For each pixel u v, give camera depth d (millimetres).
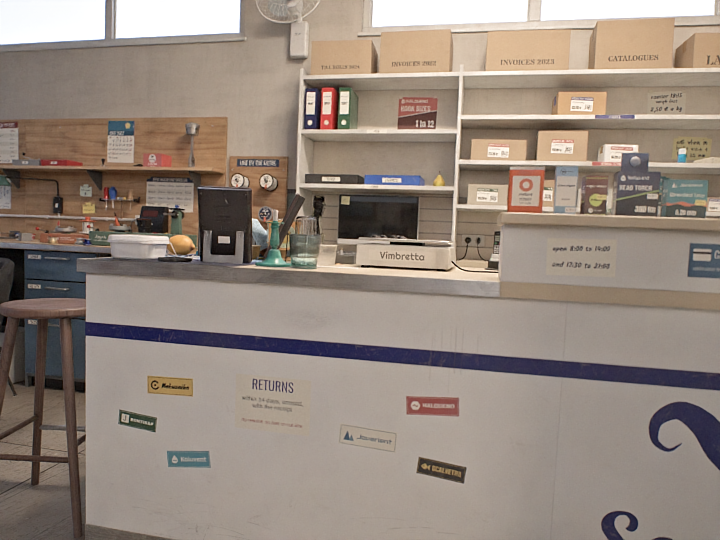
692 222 1165
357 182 3269
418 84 3301
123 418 1558
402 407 1386
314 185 3308
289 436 1455
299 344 1431
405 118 3436
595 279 1253
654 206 1245
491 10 3375
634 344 1262
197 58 3729
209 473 1512
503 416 1334
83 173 3945
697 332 1232
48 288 3262
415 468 1388
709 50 2823
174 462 1532
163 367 1523
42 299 2001
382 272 1459
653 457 1267
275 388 1455
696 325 1231
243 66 3663
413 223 3349
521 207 1305
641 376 1260
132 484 1566
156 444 1542
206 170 3547
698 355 1234
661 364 1252
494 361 1328
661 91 3121
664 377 1249
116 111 3882
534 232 1275
